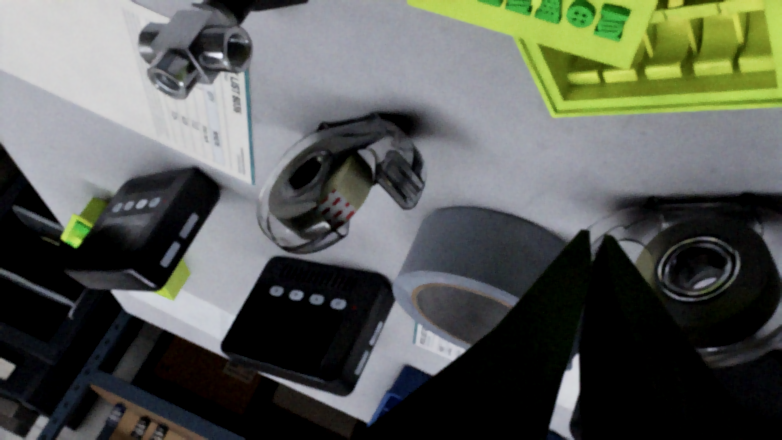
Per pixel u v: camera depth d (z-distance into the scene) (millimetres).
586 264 112
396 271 529
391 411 76
